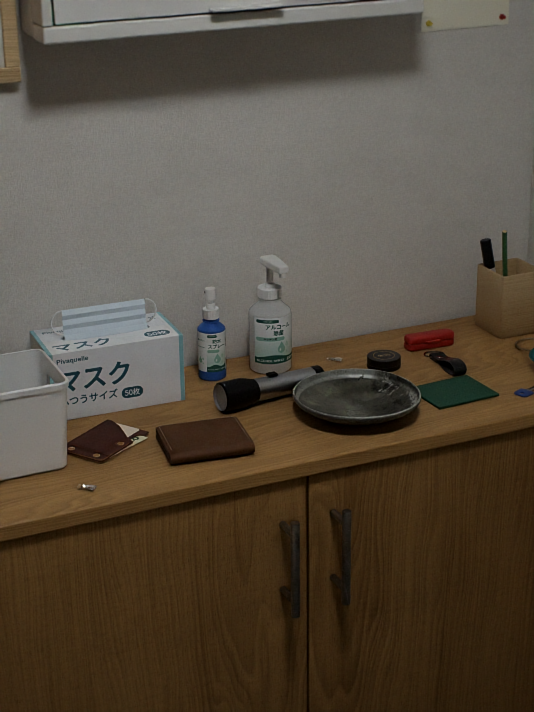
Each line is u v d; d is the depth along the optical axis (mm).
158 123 2021
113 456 1870
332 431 1937
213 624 1888
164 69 1998
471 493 1996
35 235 2000
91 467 1844
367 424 1914
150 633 1851
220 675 1921
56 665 1809
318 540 1914
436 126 2209
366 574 1967
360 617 1988
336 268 2219
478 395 2033
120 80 1977
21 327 2037
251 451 1867
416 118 2190
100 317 2005
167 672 1883
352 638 1994
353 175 2178
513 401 2023
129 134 2008
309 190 2155
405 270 2273
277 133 2102
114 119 1992
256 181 2114
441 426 1948
